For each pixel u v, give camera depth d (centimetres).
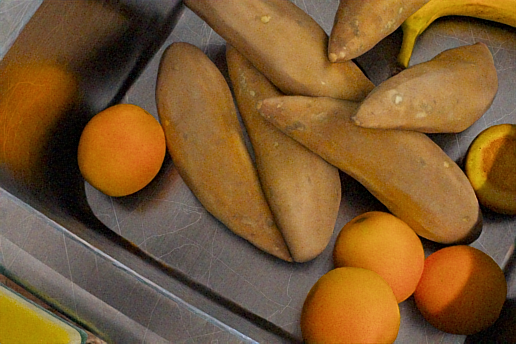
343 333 41.7
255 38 48.1
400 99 42.6
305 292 52.2
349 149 46.1
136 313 35.1
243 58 52.8
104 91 53.5
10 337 32.1
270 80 50.3
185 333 34.8
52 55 44.2
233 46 50.6
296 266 52.7
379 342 42.1
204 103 50.6
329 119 46.1
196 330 34.8
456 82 45.0
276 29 47.8
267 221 49.8
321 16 57.8
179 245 53.3
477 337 50.2
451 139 54.9
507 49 56.7
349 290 42.6
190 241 53.4
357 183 54.2
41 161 48.4
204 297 48.2
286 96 46.9
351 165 46.8
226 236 53.4
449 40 57.0
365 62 56.7
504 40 57.0
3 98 41.4
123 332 34.7
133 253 52.1
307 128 46.2
